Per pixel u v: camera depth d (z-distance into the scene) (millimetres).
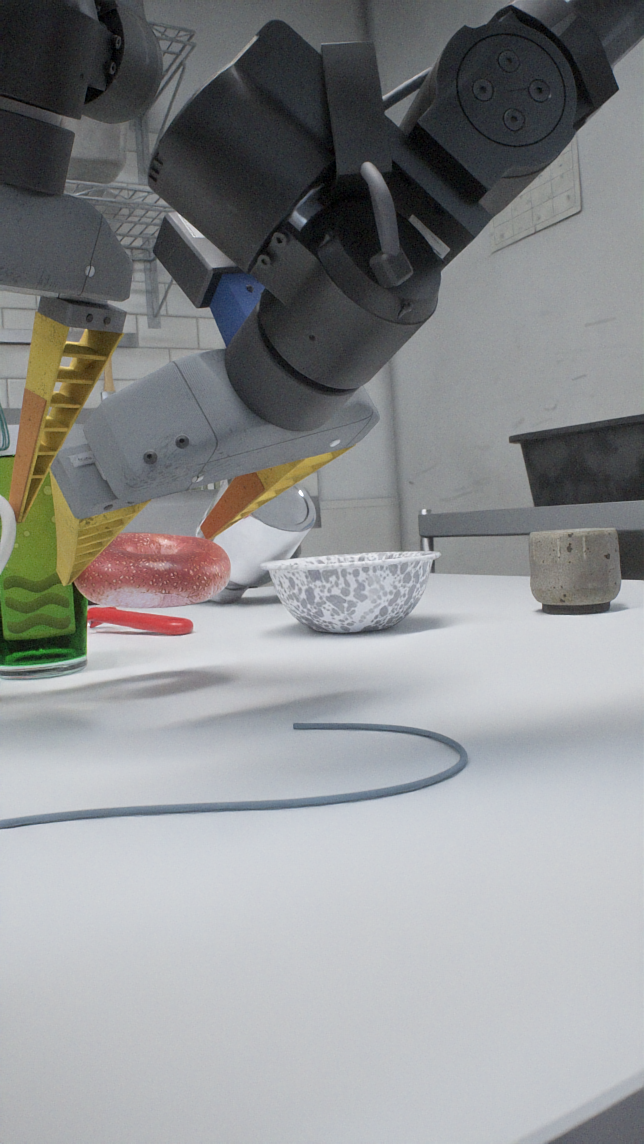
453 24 1997
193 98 299
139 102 455
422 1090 138
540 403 1873
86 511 380
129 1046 155
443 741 351
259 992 172
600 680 453
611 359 1691
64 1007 170
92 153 1699
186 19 2053
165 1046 155
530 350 1884
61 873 240
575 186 1721
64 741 397
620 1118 134
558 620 700
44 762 362
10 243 402
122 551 503
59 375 479
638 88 1568
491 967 175
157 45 451
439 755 335
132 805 297
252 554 964
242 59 307
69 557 449
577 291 1750
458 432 2126
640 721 363
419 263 334
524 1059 144
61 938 200
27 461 491
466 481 2116
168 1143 129
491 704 416
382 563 658
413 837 251
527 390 1904
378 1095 138
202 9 2073
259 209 309
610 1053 144
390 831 257
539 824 254
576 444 1301
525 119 313
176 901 218
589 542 713
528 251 1860
